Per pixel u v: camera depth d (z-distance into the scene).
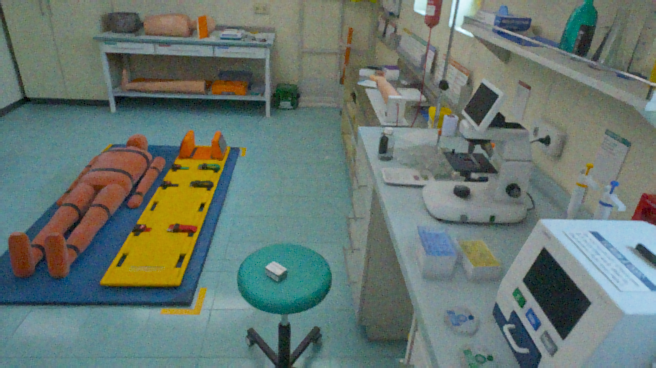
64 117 4.496
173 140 4.088
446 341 0.916
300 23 4.938
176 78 5.199
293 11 4.903
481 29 1.705
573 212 1.082
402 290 1.906
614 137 1.224
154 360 1.885
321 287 1.459
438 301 1.024
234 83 4.750
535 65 1.647
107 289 2.221
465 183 1.467
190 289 2.250
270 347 1.857
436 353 0.886
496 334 0.940
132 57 5.063
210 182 3.153
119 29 4.483
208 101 5.212
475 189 1.431
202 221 2.753
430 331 0.939
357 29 5.024
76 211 2.692
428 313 0.987
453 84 2.412
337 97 5.147
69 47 4.506
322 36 5.044
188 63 5.122
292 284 1.461
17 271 2.220
